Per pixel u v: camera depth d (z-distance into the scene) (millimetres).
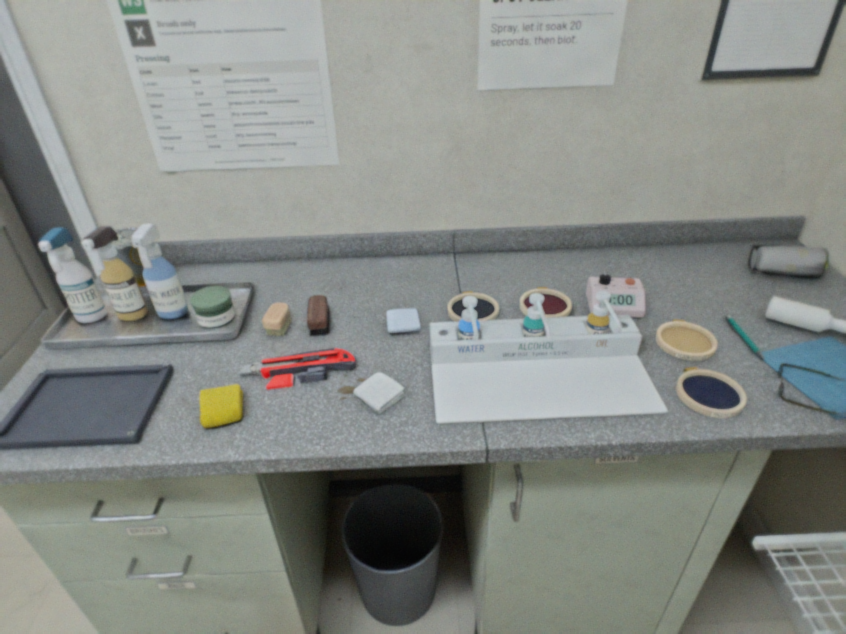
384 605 1470
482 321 1100
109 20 1115
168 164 1289
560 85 1216
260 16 1118
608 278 1190
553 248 1435
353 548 1546
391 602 1453
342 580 1664
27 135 2281
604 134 1285
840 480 1360
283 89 1201
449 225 1408
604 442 907
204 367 1089
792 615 1538
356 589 1640
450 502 1876
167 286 1168
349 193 1348
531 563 1180
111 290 1165
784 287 1261
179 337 1142
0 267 2278
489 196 1366
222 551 1115
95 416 979
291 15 1119
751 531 1713
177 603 1226
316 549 1497
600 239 1424
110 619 1256
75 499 1003
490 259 1401
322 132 1258
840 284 1265
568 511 1076
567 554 1164
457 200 1369
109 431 949
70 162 1272
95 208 1349
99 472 902
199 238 1405
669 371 1042
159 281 1156
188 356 1118
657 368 1050
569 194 1370
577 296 1255
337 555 1730
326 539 1660
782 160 1337
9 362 2282
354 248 1415
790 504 1548
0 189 2282
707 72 1202
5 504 1004
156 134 1248
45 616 1601
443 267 1376
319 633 1489
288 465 908
